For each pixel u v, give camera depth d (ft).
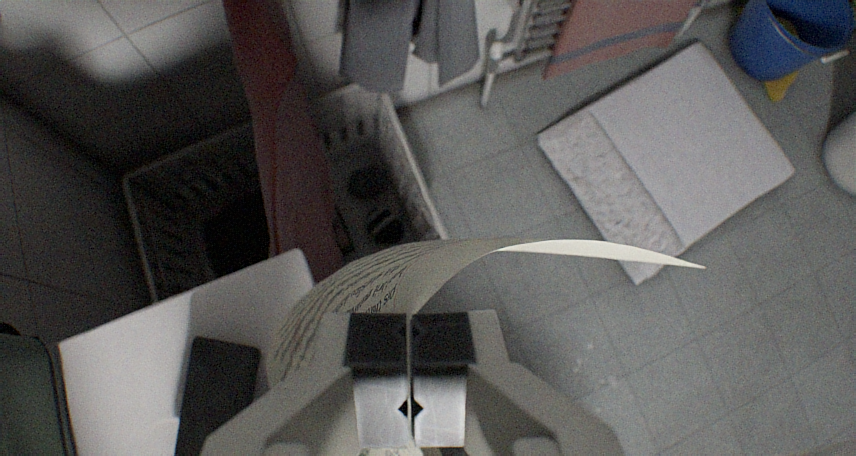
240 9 1.825
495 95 4.623
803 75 4.831
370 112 4.033
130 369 1.408
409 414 0.396
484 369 0.268
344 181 4.375
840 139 4.316
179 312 1.456
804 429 3.970
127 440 1.357
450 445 0.296
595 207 4.287
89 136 3.089
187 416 1.291
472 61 2.858
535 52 3.829
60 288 2.410
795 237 4.395
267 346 1.443
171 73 2.926
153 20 2.485
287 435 0.229
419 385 0.278
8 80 2.348
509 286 4.214
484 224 4.333
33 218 2.368
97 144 3.204
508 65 4.599
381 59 2.575
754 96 4.736
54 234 2.521
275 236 1.605
